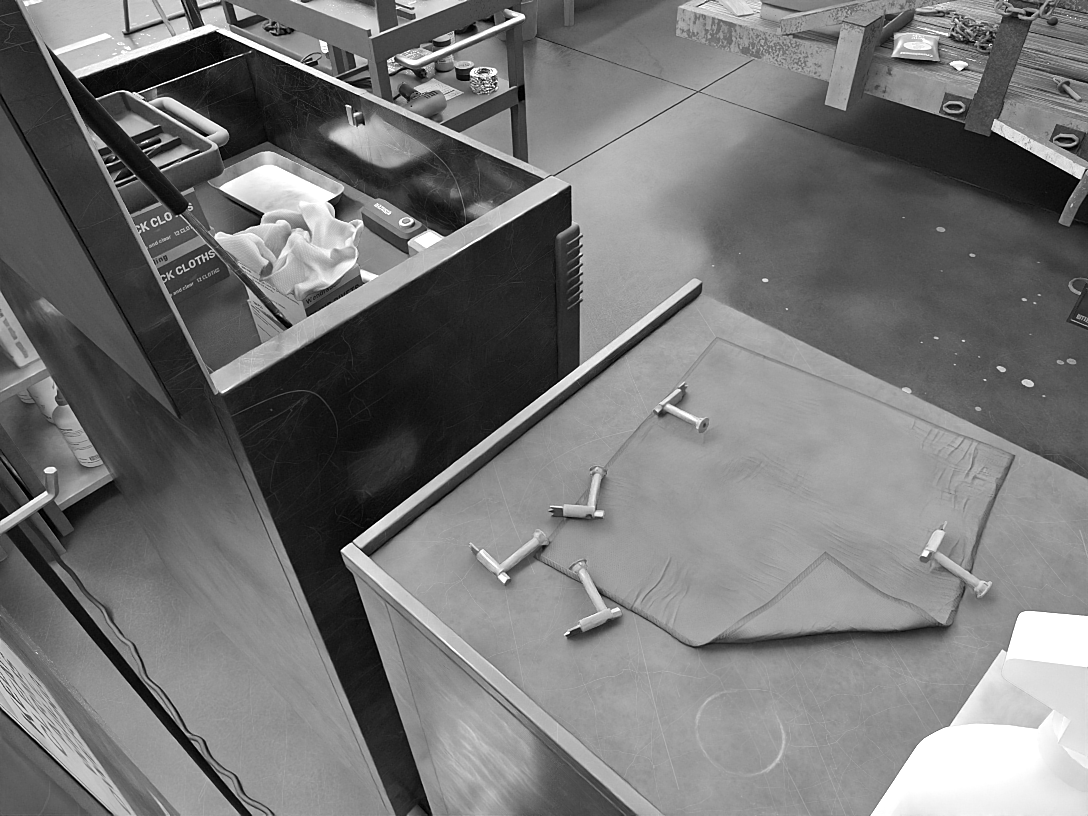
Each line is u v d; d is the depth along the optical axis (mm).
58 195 565
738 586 647
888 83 2795
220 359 1030
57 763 270
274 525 881
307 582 965
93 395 1242
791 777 546
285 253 914
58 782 244
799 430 760
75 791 262
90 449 2117
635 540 680
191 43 1326
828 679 593
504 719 613
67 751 309
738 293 2758
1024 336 2569
